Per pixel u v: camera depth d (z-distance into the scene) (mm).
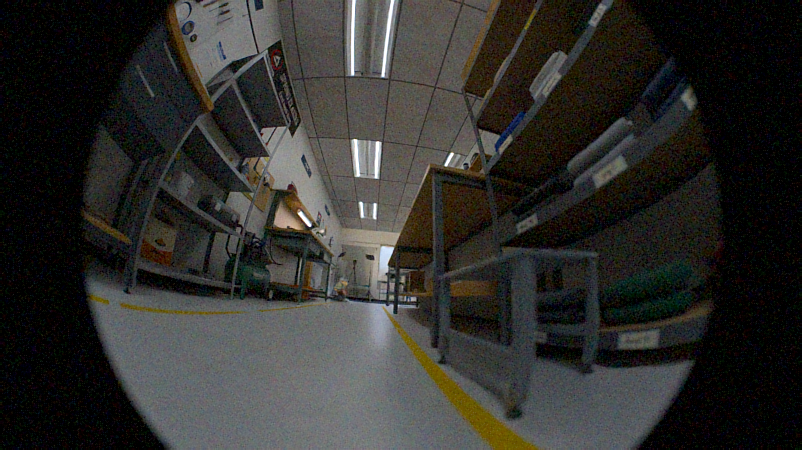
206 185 992
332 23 1190
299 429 139
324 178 4242
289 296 2820
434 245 866
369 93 2211
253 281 1388
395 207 5580
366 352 596
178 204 624
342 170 3955
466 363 489
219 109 825
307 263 3518
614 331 205
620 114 353
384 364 489
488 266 350
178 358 131
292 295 2969
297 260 3216
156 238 436
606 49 163
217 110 825
